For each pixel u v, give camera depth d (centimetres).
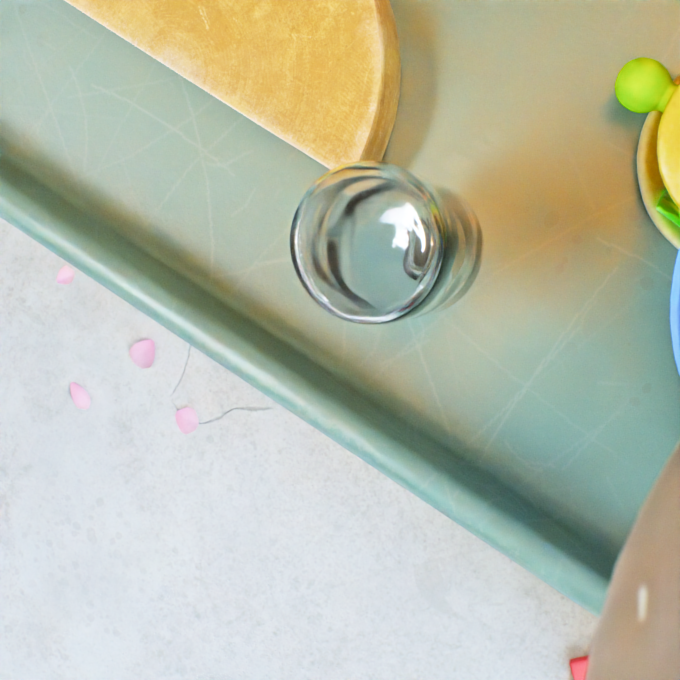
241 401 121.8
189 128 37.3
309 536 120.5
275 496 121.4
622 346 33.6
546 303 34.2
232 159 36.9
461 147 34.6
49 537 130.2
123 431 126.4
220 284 37.3
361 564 118.9
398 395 35.7
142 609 127.2
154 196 37.9
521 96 34.0
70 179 38.8
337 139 33.0
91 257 35.3
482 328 34.8
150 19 34.2
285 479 120.9
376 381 35.9
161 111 37.6
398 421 35.0
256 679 123.5
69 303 127.4
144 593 126.9
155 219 37.9
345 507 119.0
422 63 34.8
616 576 5.8
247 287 37.1
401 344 35.6
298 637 121.6
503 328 34.6
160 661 126.9
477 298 34.8
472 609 115.6
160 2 34.1
